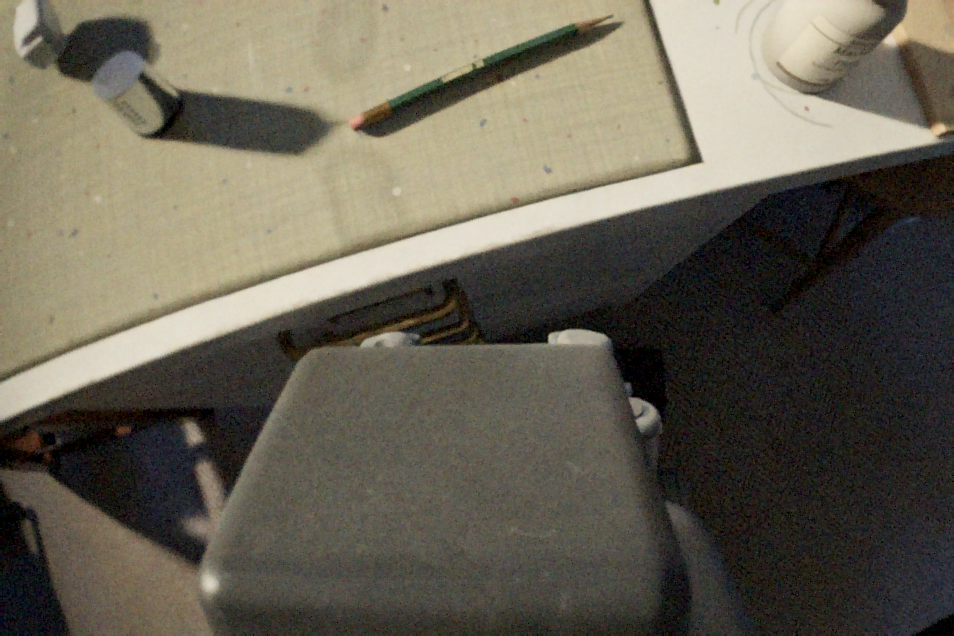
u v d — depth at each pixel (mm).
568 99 335
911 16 374
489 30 329
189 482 1059
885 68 379
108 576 987
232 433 1090
